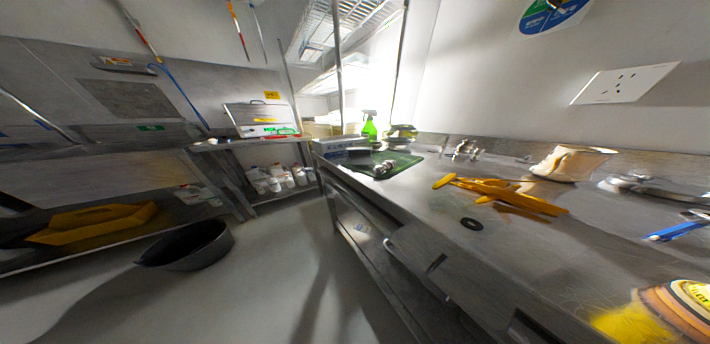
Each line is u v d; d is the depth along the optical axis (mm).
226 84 1045
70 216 788
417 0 557
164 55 850
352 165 411
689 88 265
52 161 530
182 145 771
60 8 648
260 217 1169
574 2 318
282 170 1367
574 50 340
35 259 685
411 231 233
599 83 315
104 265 803
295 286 690
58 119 782
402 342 515
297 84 1276
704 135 268
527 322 127
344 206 1294
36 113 710
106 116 855
